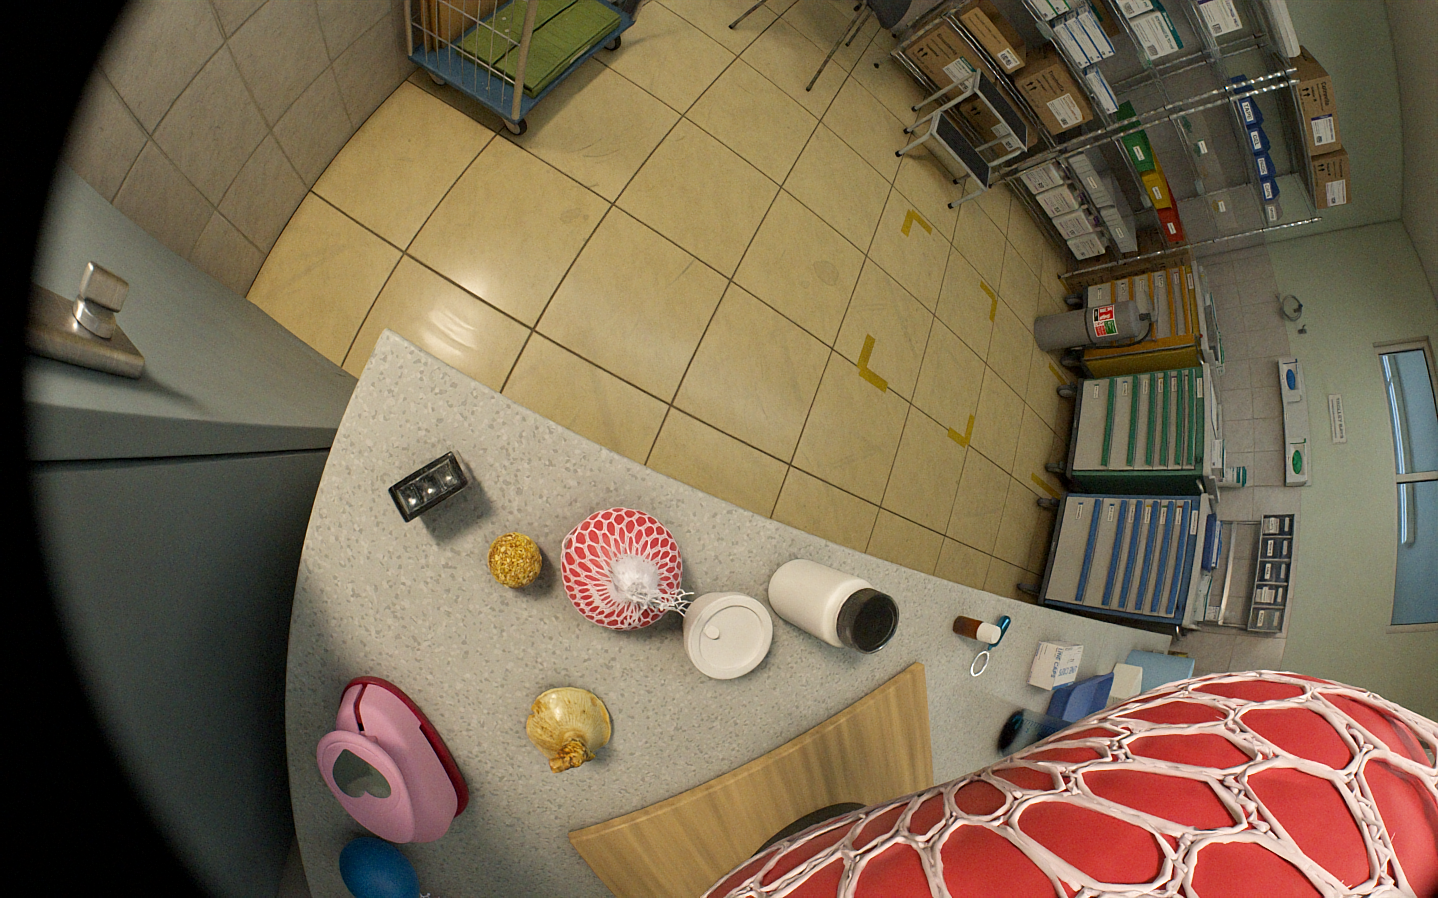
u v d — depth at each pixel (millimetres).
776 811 284
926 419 1791
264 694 114
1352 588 975
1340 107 934
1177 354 1991
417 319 800
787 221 1469
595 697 232
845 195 1640
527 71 802
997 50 1583
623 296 1130
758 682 308
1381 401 1118
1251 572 1502
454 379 210
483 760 178
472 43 701
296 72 316
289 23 213
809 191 1537
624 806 226
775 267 1426
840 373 1548
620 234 1131
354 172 662
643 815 224
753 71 1432
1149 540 1665
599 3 904
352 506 163
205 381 96
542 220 1001
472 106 858
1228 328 2122
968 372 1992
